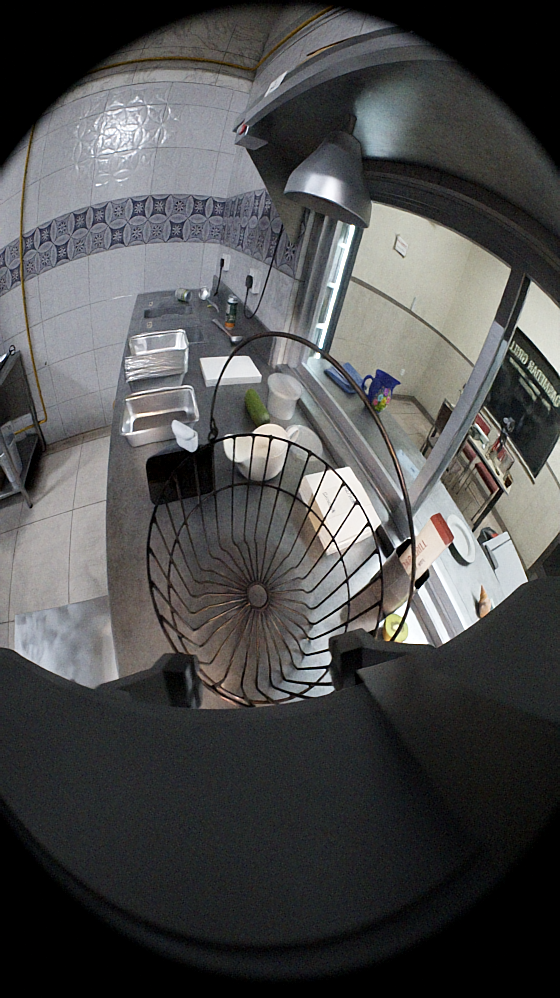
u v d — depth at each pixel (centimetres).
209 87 45.0
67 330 105.6
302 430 71.7
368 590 46.8
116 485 44.1
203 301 129.1
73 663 30.4
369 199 25.7
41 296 76.2
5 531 86.5
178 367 63.1
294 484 58.2
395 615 41.3
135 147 56.1
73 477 134.7
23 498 106.5
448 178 18.9
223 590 39.6
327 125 23.0
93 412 156.4
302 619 40.3
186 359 63.1
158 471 42.2
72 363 122.0
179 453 43.3
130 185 73.3
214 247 133.5
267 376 85.8
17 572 80.7
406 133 15.0
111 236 88.7
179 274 134.2
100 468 147.3
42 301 78.8
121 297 120.1
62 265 76.3
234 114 67.3
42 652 27.4
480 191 14.8
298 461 63.2
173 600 35.9
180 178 88.0
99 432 165.5
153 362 57.8
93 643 34.9
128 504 42.7
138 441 50.1
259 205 78.9
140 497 44.5
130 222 90.7
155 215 97.3
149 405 57.6
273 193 48.9
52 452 137.9
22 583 79.9
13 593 72.8
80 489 132.1
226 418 65.6
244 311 97.8
